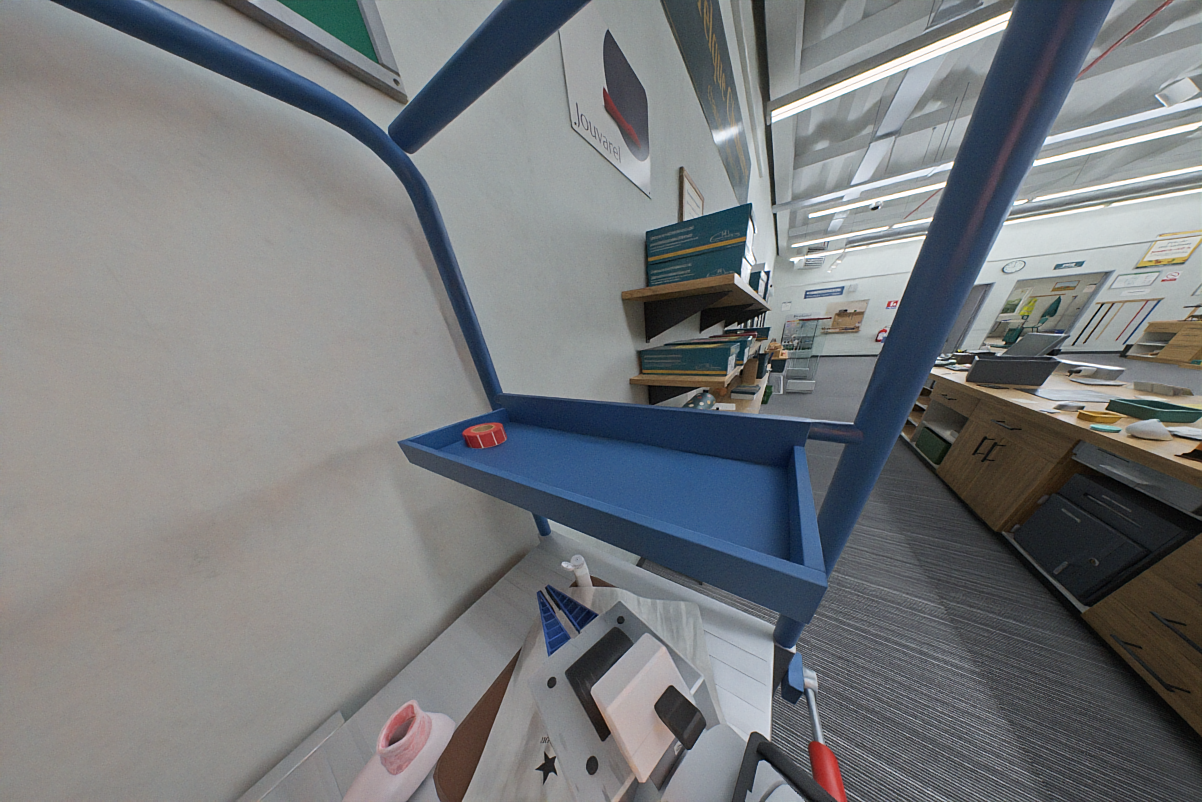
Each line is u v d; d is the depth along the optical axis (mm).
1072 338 5778
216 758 282
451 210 387
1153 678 796
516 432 378
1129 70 2707
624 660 120
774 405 3931
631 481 234
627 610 211
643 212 854
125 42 192
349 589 356
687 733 96
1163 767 709
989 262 5838
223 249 238
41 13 170
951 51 2334
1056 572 1068
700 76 1053
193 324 231
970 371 1800
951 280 148
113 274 201
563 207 566
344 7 267
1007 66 116
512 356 517
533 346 558
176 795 264
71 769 217
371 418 347
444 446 344
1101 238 5088
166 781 257
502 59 211
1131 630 857
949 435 1959
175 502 238
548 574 518
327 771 294
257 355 263
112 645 224
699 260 820
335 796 277
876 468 212
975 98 2865
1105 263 5188
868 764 749
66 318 190
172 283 221
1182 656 754
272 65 215
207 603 261
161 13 177
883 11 1967
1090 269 5294
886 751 769
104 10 165
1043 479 1204
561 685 166
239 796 301
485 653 395
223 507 260
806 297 7639
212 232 232
